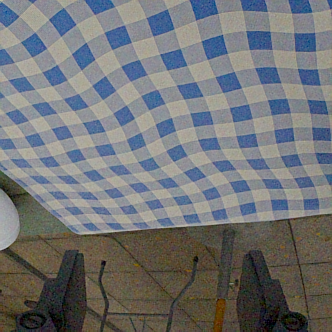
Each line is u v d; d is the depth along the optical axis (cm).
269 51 38.9
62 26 44.9
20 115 60.5
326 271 216.3
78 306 17.2
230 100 46.9
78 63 49.2
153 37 42.8
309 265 216.5
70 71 50.6
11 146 67.6
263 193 59.2
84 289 18.7
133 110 53.5
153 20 40.9
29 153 68.0
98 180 69.4
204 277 266.1
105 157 63.6
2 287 399.3
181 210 69.7
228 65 42.6
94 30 44.3
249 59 40.9
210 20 38.5
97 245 267.1
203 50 42.1
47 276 339.8
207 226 199.7
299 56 37.7
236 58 41.4
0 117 62.0
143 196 69.7
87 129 59.2
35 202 81.5
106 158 63.8
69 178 71.2
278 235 200.9
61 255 295.8
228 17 37.4
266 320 13.5
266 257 223.0
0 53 50.9
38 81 53.6
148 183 66.2
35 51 49.2
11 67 52.6
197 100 48.7
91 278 318.2
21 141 65.8
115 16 41.8
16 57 50.9
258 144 51.5
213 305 303.1
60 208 80.6
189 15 38.9
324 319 276.5
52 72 51.6
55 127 60.8
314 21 32.9
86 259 289.6
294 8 32.9
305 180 53.9
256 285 14.6
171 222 73.1
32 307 419.0
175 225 73.6
